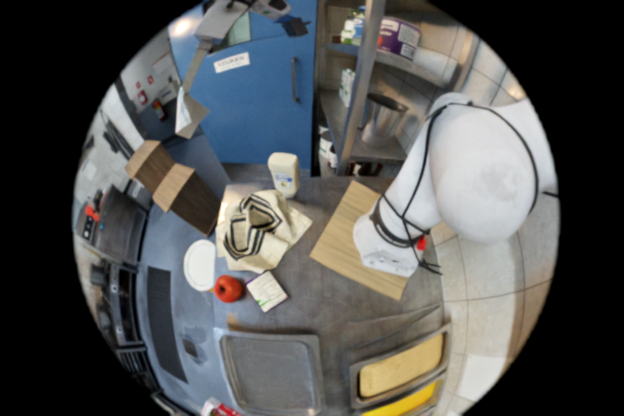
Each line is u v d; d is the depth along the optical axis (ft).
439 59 0.530
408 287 1.159
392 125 1.321
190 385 1.546
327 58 2.038
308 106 2.374
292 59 1.421
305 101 2.278
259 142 3.362
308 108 2.415
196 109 0.555
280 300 1.021
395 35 0.391
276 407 0.570
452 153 0.221
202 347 2.621
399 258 1.023
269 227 1.354
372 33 0.367
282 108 2.459
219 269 1.163
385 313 1.065
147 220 4.242
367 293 1.146
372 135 1.534
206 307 3.274
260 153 3.721
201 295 3.410
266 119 2.725
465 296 0.806
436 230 1.337
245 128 2.963
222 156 3.924
